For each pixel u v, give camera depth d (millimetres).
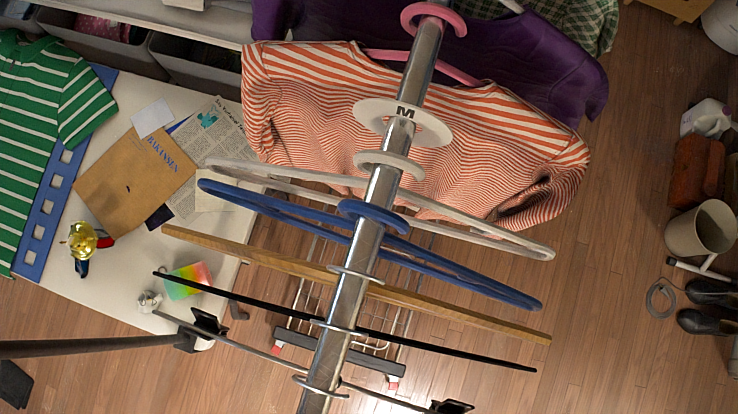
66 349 651
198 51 1507
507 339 1986
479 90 573
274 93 758
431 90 601
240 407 1912
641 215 2094
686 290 2017
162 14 1138
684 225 1909
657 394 1951
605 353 1982
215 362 1942
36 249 1266
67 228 1285
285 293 2000
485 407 1934
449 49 733
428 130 465
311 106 757
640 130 2168
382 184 442
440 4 477
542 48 653
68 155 1323
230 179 1319
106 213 1290
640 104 2192
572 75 684
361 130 781
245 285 2002
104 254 1276
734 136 2180
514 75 741
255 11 783
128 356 1934
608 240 2070
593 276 2041
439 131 459
